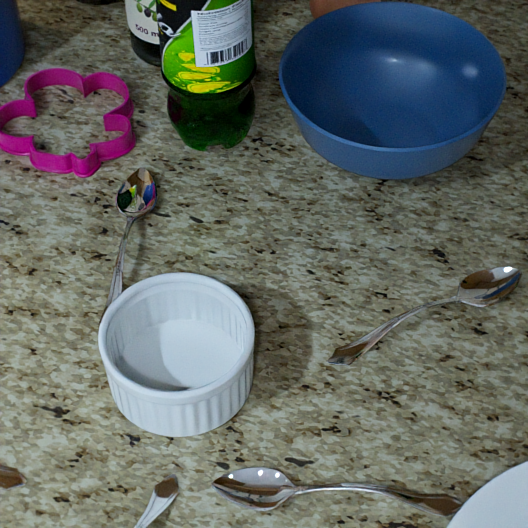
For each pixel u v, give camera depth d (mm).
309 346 789
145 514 707
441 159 824
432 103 908
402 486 724
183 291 773
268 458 738
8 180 886
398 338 792
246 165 890
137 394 718
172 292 774
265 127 914
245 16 810
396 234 847
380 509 715
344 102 912
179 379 765
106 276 828
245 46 827
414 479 727
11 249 845
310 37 886
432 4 1001
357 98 916
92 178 885
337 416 756
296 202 867
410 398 763
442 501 716
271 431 750
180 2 786
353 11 897
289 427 751
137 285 762
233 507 718
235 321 766
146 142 907
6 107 914
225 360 774
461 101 893
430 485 724
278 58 962
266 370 778
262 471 726
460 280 820
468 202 864
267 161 892
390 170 826
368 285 819
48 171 889
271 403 762
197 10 788
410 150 803
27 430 753
